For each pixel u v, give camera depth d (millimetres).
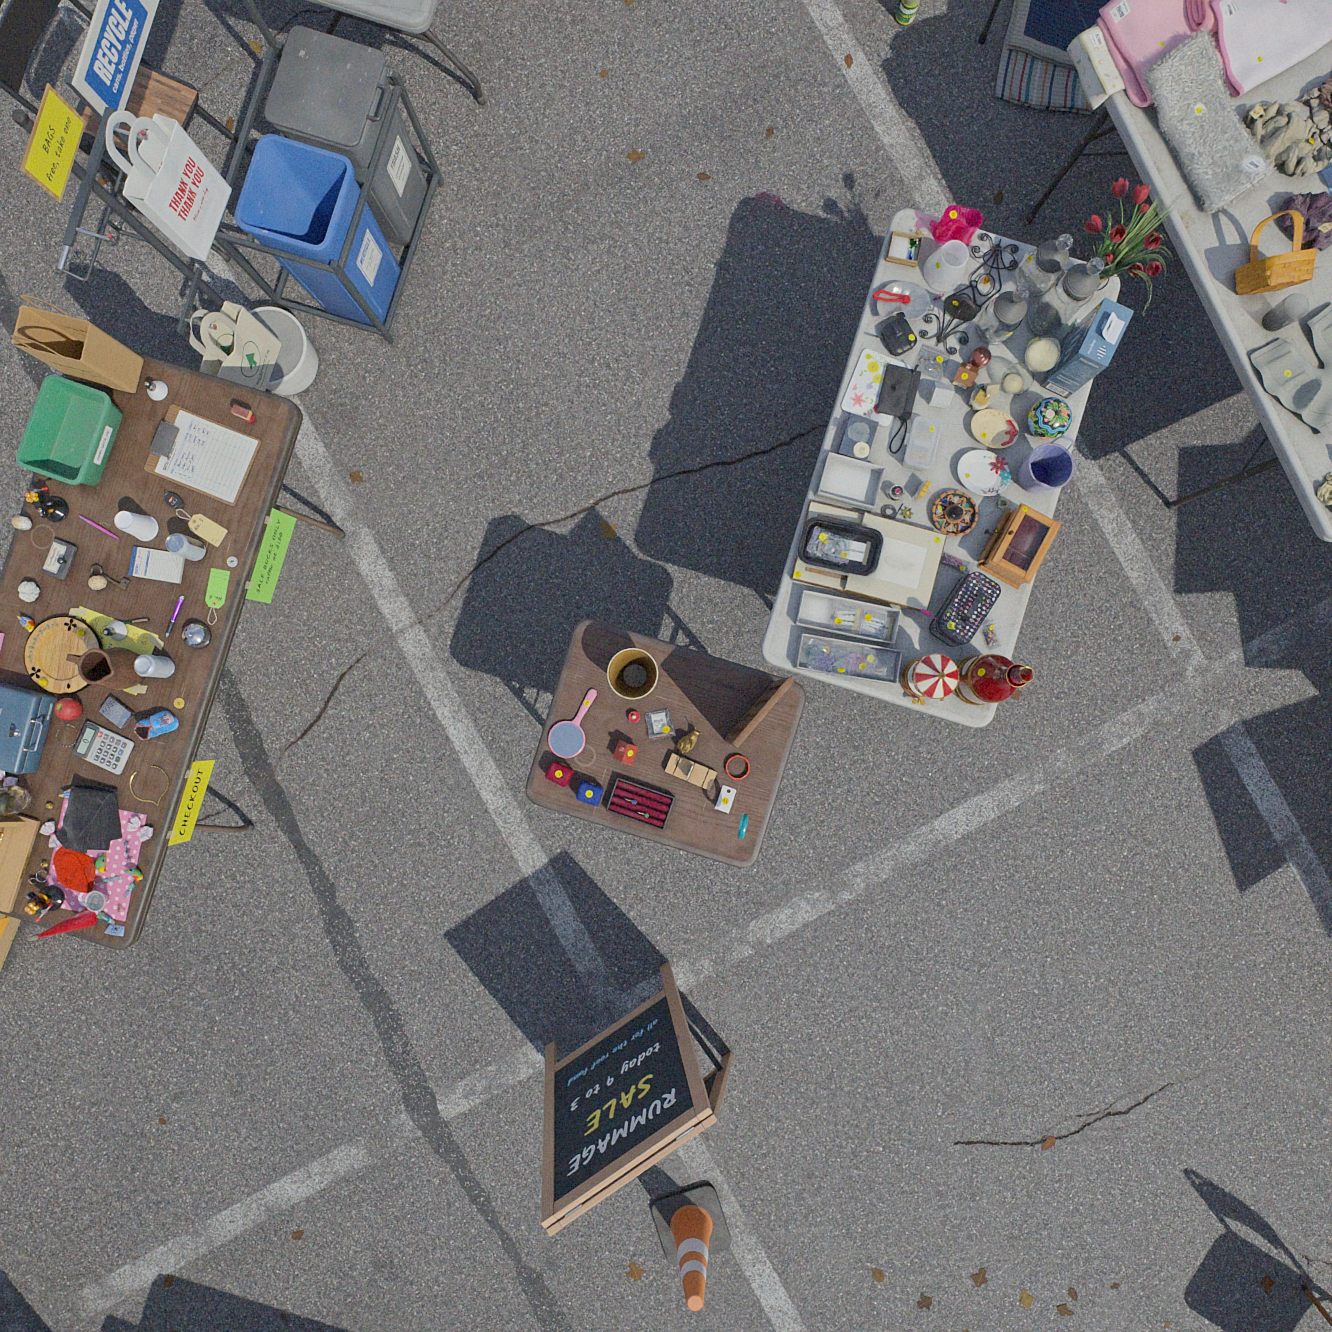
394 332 3395
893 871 3344
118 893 2607
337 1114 3324
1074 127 3411
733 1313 3305
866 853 3346
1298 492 2666
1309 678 3359
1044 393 2641
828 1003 3332
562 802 2613
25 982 3337
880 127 3412
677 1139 2431
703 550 3374
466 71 3257
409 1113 3324
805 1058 3327
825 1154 3319
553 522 3377
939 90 3415
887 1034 3329
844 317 3394
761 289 3397
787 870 3344
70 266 3403
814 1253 3310
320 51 2733
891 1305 3305
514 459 3383
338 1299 3307
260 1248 3312
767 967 3336
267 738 3358
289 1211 3315
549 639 3366
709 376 3390
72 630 2609
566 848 3347
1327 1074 3324
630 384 3389
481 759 3356
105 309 3399
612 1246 3311
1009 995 3332
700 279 3399
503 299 3398
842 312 3395
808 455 3382
